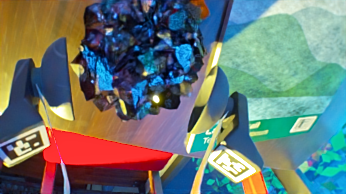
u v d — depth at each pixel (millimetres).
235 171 79
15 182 1069
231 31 122
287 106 196
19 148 57
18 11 86
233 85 154
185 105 162
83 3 95
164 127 172
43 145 67
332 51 161
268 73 157
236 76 149
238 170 77
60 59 67
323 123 266
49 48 71
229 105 95
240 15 116
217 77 85
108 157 569
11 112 53
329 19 135
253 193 72
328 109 242
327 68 175
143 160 622
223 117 95
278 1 116
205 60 139
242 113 85
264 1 114
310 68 168
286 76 165
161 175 1472
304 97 195
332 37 149
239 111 85
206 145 197
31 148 62
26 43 98
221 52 131
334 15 134
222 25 124
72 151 516
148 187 1564
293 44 143
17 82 62
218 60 135
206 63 140
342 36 152
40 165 1189
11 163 60
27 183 1112
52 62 67
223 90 85
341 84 212
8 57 99
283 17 125
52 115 134
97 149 534
